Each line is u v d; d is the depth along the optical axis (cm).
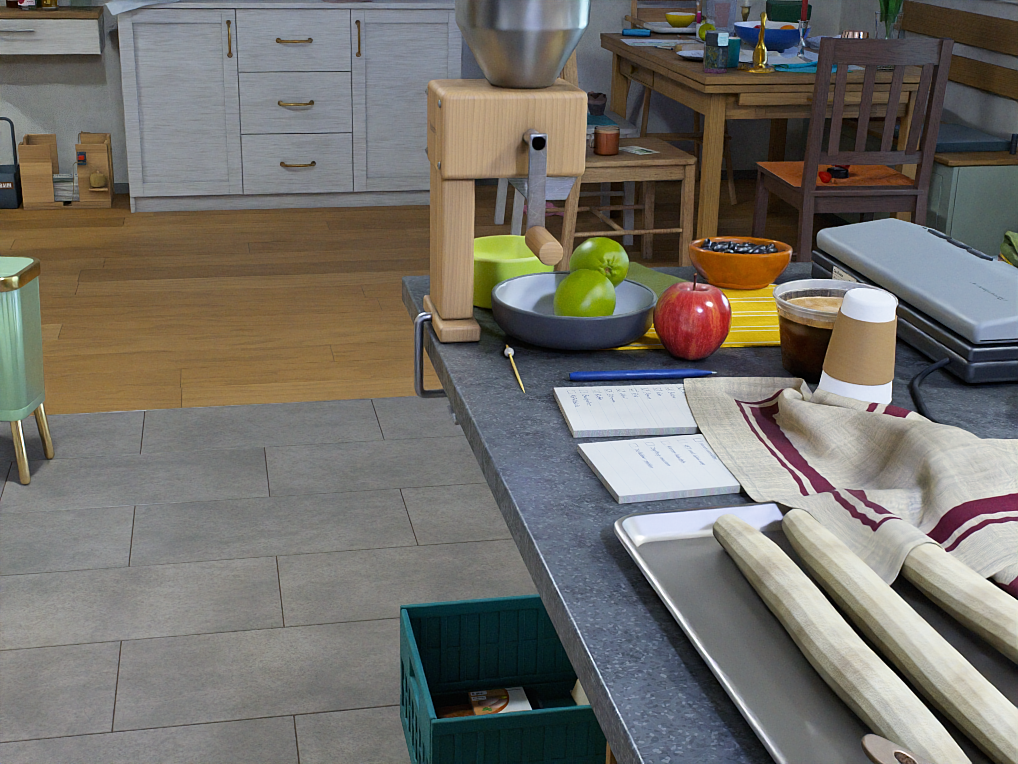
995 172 487.8
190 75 568.6
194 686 247.6
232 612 272.4
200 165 581.3
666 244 551.3
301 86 578.0
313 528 307.8
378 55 580.8
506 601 235.5
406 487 329.3
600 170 474.0
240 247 533.9
